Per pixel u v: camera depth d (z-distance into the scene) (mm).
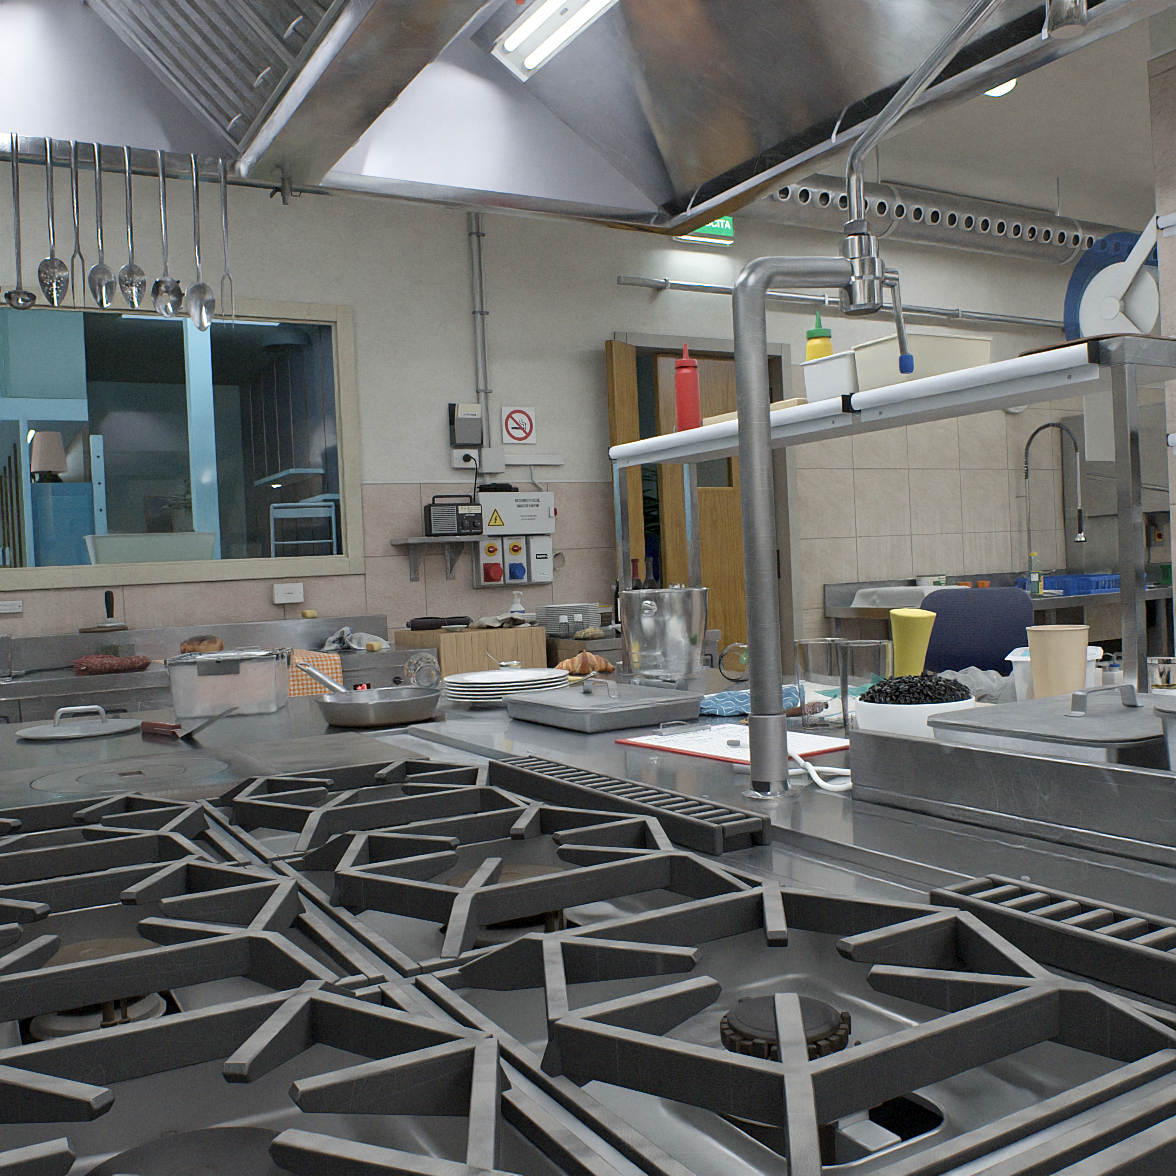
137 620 4410
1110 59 4181
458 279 5081
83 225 4319
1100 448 3249
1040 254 5413
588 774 1441
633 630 2679
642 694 2046
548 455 5261
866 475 6249
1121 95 4529
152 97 2659
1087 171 5464
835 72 2572
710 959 906
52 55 2551
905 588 5878
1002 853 1009
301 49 2203
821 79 2611
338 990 737
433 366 5022
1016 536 6840
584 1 2705
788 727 1861
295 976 799
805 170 2854
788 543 5982
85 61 2586
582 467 5388
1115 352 1635
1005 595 3966
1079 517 6446
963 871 959
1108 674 6288
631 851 1009
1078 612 6215
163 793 1500
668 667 2657
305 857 1154
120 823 1267
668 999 668
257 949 812
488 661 4374
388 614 4911
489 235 5155
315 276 4764
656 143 3095
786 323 5990
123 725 2220
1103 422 3256
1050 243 5377
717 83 2780
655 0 2628
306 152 2570
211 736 2080
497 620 4560
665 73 2833
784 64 2622
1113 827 989
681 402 2652
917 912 806
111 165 2575
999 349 6786
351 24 2002
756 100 2770
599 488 5424
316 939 915
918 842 1064
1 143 2451
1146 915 773
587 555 5391
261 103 2458
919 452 6446
